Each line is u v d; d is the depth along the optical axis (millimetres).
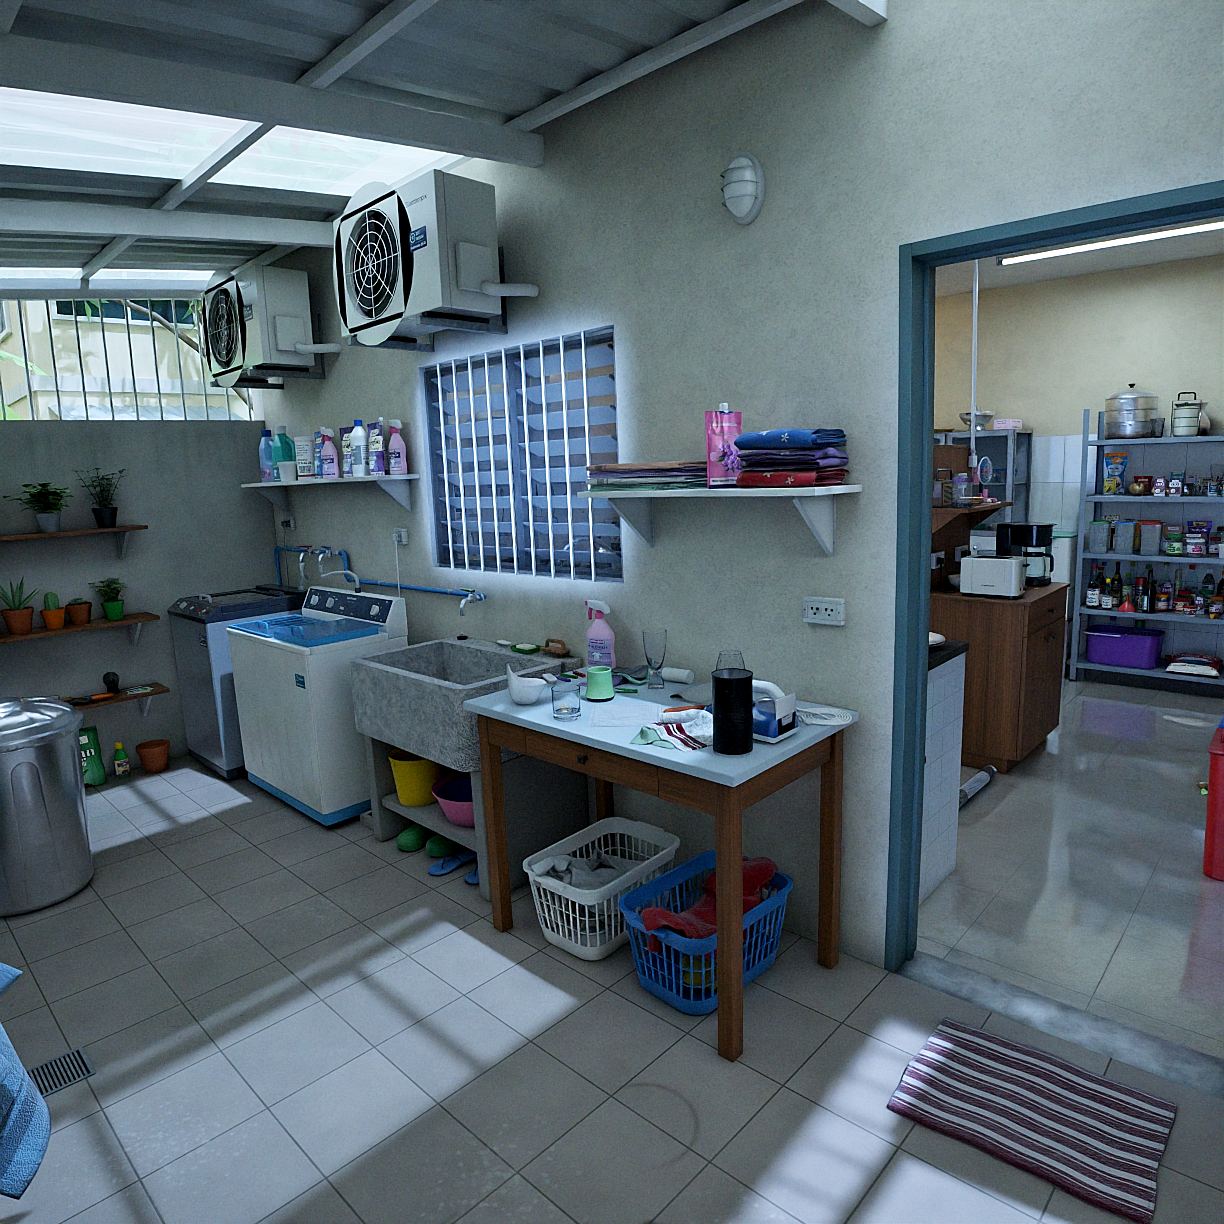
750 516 2448
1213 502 4957
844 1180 1637
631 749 2042
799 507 2121
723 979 1981
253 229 3337
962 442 5970
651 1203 1607
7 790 2714
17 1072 1175
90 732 4085
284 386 4449
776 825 2555
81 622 3961
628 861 2769
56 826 2855
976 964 2348
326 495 4289
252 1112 1882
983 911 2629
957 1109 1798
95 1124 1840
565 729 2215
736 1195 1617
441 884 2978
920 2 1869
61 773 2867
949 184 1898
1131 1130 1694
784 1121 1806
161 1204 1620
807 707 2321
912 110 1928
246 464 4637
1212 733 4163
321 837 3411
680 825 2847
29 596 3800
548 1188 1653
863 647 2252
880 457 2133
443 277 2744
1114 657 5125
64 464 3960
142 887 3008
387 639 3576
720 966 1982
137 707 4317
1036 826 3221
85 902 2899
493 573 3374
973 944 2449
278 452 4335
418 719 2884
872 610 2216
